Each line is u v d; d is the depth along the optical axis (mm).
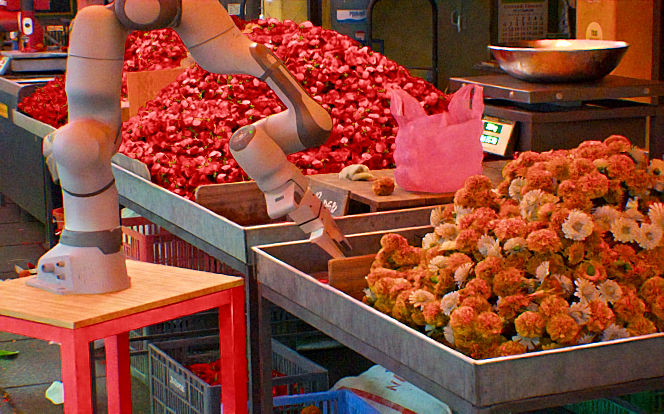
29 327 3052
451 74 10289
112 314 3042
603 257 2539
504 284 2518
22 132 8146
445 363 2480
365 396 4730
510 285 2511
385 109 4080
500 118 3775
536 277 2566
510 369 2403
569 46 3956
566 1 9722
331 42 4250
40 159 7792
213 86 4149
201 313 5006
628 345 2474
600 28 4975
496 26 9760
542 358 2421
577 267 2526
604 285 2514
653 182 2654
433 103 4196
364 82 4152
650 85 3688
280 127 3170
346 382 4868
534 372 2420
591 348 2450
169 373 4647
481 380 2388
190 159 3997
